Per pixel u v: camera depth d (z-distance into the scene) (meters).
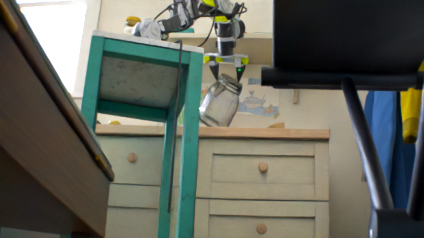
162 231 1.654
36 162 0.546
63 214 0.703
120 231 1.773
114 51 1.374
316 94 2.300
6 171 0.527
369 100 1.697
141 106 1.769
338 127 2.242
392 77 0.936
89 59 1.348
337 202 2.135
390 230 0.531
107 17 2.525
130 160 1.813
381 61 0.926
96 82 1.334
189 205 1.294
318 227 1.713
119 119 2.341
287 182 1.781
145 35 1.598
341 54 0.915
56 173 0.613
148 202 1.791
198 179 1.803
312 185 1.762
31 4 2.737
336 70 0.954
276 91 2.319
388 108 1.524
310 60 0.943
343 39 0.870
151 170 1.828
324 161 1.785
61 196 0.633
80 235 0.822
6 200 0.660
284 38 0.881
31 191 0.597
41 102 0.556
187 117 1.365
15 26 0.452
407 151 1.525
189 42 2.231
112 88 1.662
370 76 0.940
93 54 1.355
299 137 1.802
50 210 0.688
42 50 0.586
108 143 1.875
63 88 0.624
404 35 0.842
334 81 0.948
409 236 0.527
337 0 0.772
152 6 2.522
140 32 1.620
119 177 1.829
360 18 0.809
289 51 0.919
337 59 0.932
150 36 1.613
